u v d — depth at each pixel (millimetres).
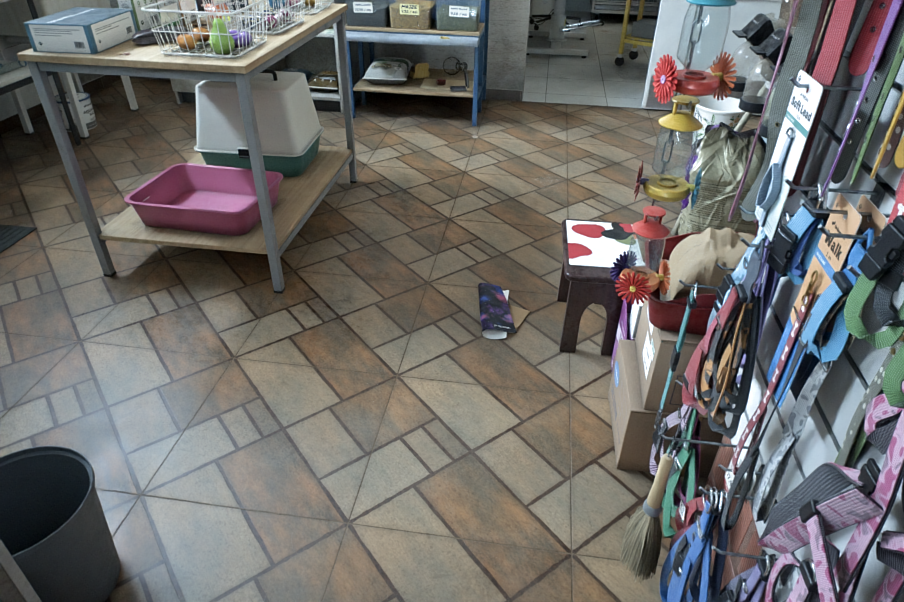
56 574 1122
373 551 1363
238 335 1983
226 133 2498
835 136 913
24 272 2268
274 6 2358
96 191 2837
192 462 1558
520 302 2160
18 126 3507
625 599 1282
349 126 2800
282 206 2366
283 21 2181
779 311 1020
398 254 2416
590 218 2694
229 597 1272
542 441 1634
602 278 1744
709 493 990
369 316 2079
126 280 2235
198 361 1876
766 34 1947
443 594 1285
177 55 1810
